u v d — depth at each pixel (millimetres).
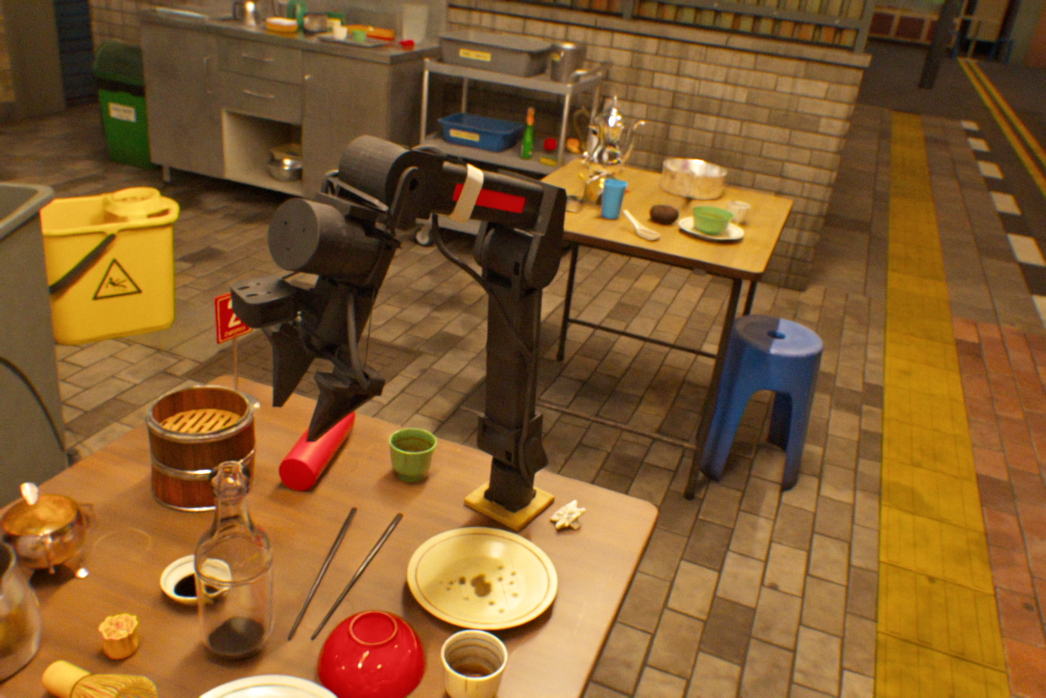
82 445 2518
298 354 875
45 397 1896
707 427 2488
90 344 3060
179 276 3665
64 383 2808
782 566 2365
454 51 3905
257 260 3916
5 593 845
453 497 1221
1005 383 3581
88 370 2897
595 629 1020
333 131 4154
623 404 3080
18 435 1787
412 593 1042
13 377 1745
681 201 2723
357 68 3986
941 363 3698
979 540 2572
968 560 2479
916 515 2654
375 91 3997
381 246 795
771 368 2524
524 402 1105
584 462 2720
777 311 4028
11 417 1750
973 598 2330
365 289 818
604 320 3731
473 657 929
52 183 4556
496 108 4502
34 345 1819
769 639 2107
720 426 2652
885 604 2271
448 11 4398
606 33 4163
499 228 1016
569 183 2773
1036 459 3044
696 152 4218
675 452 2830
